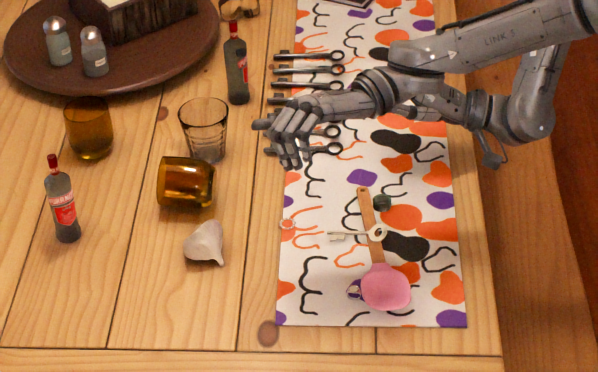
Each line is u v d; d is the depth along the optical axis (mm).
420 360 1413
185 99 1931
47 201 1764
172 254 1629
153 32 2044
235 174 1753
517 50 1356
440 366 1402
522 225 2021
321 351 1449
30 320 1563
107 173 1799
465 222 1598
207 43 1988
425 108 1627
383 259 1537
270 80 1941
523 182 2111
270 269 1578
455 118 1638
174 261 1617
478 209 1616
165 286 1580
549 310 1856
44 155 1860
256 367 1441
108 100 1961
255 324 1500
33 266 1650
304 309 1504
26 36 2095
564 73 3128
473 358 1404
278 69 1943
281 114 1438
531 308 1865
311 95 1417
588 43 3225
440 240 1572
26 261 1661
